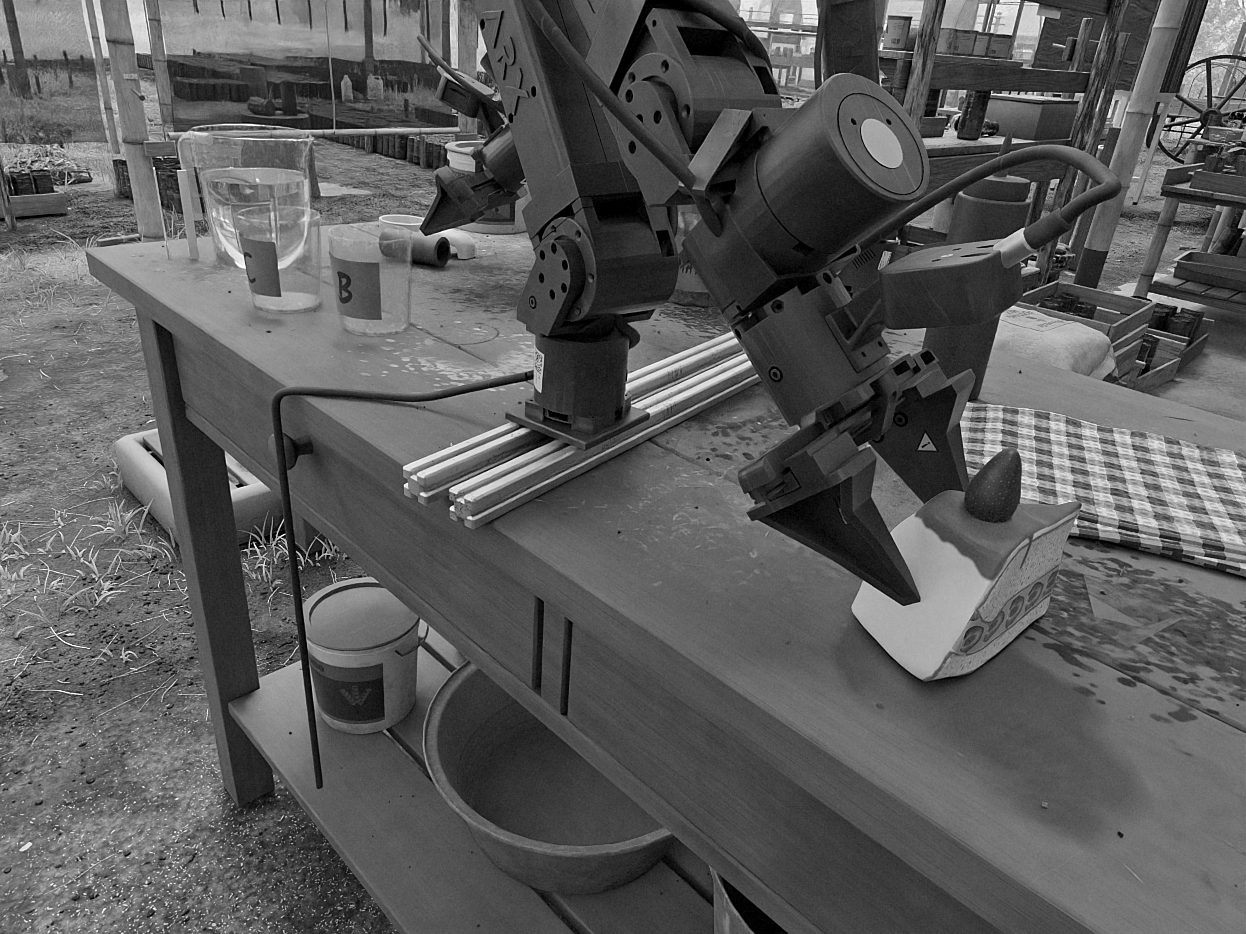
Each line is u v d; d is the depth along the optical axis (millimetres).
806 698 384
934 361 476
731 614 436
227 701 1187
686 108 403
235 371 725
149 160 3631
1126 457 622
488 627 623
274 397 651
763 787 457
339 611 1140
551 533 493
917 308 356
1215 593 488
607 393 552
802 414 411
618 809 1065
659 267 512
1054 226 329
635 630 429
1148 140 13419
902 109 375
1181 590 486
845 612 445
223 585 1118
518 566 490
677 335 832
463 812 890
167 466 1051
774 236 379
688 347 803
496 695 1125
